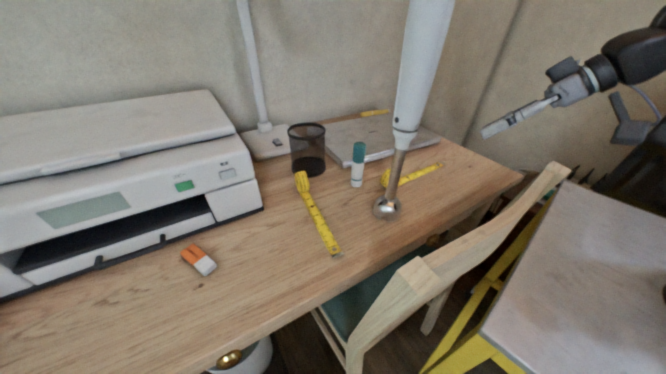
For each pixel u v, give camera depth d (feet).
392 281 0.792
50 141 1.018
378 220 1.343
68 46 1.322
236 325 0.878
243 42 1.781
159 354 0.792
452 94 3.569
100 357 0.778
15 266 0.881
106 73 1.473
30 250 0.943
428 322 2.835
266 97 2.119
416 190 1.574
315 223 1.310
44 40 1.262
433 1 0.701
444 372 1.428
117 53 1.448
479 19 2.963
